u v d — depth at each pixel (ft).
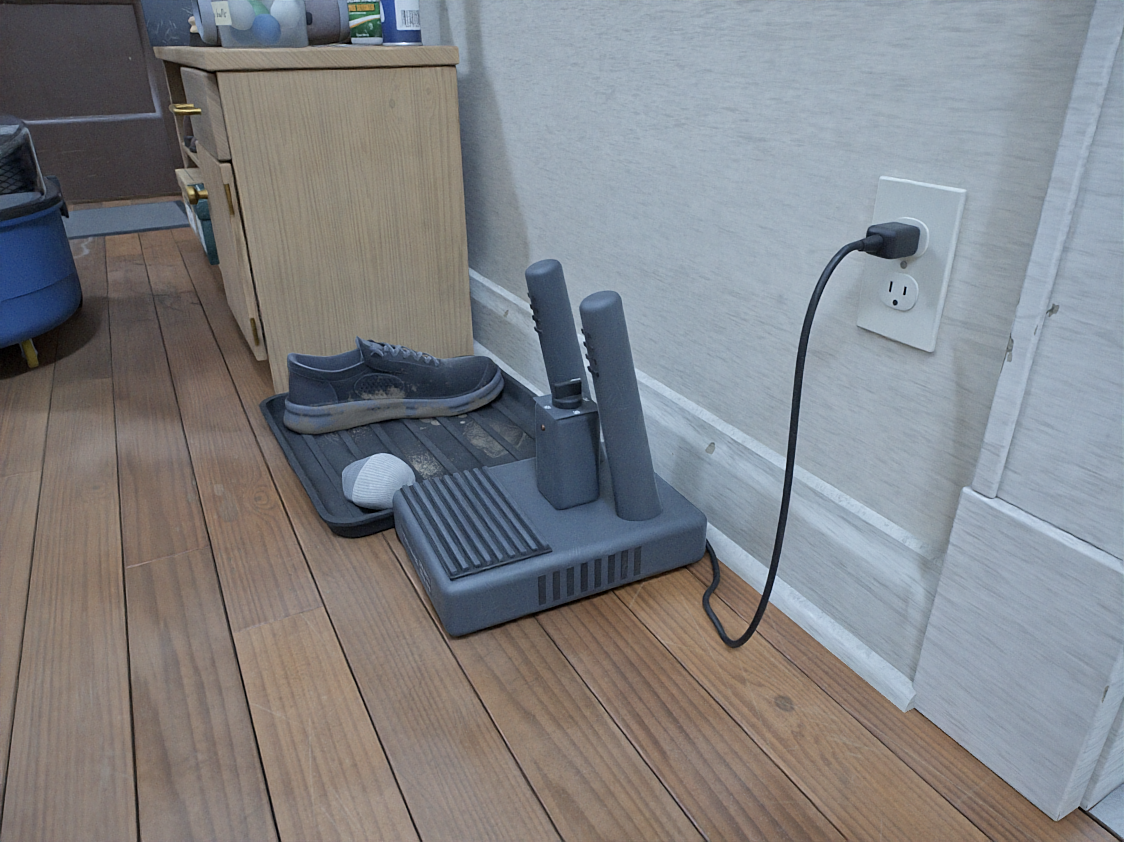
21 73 7.861
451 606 2.186
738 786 1.827
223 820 1.760
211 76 3.220
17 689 2.142
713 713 2.024
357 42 3.925
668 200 2.637
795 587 2.373
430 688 2.111
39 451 3.357
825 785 1.828
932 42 1.686
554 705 2.054
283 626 2.341
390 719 2.016
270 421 3.374
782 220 2.191
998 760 1.830
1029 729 1.738
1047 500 1.613
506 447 3.290
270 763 1.897
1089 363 1.481
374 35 3.854
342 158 3.520
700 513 2.499
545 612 2.387
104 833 1.735
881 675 2.083
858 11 1.831
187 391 3.918
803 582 2.335
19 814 1.780
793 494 2.325
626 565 2.404
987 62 1.591
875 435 2.062
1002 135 1.596
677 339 2.765
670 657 2.208
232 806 1.792
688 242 2.590
